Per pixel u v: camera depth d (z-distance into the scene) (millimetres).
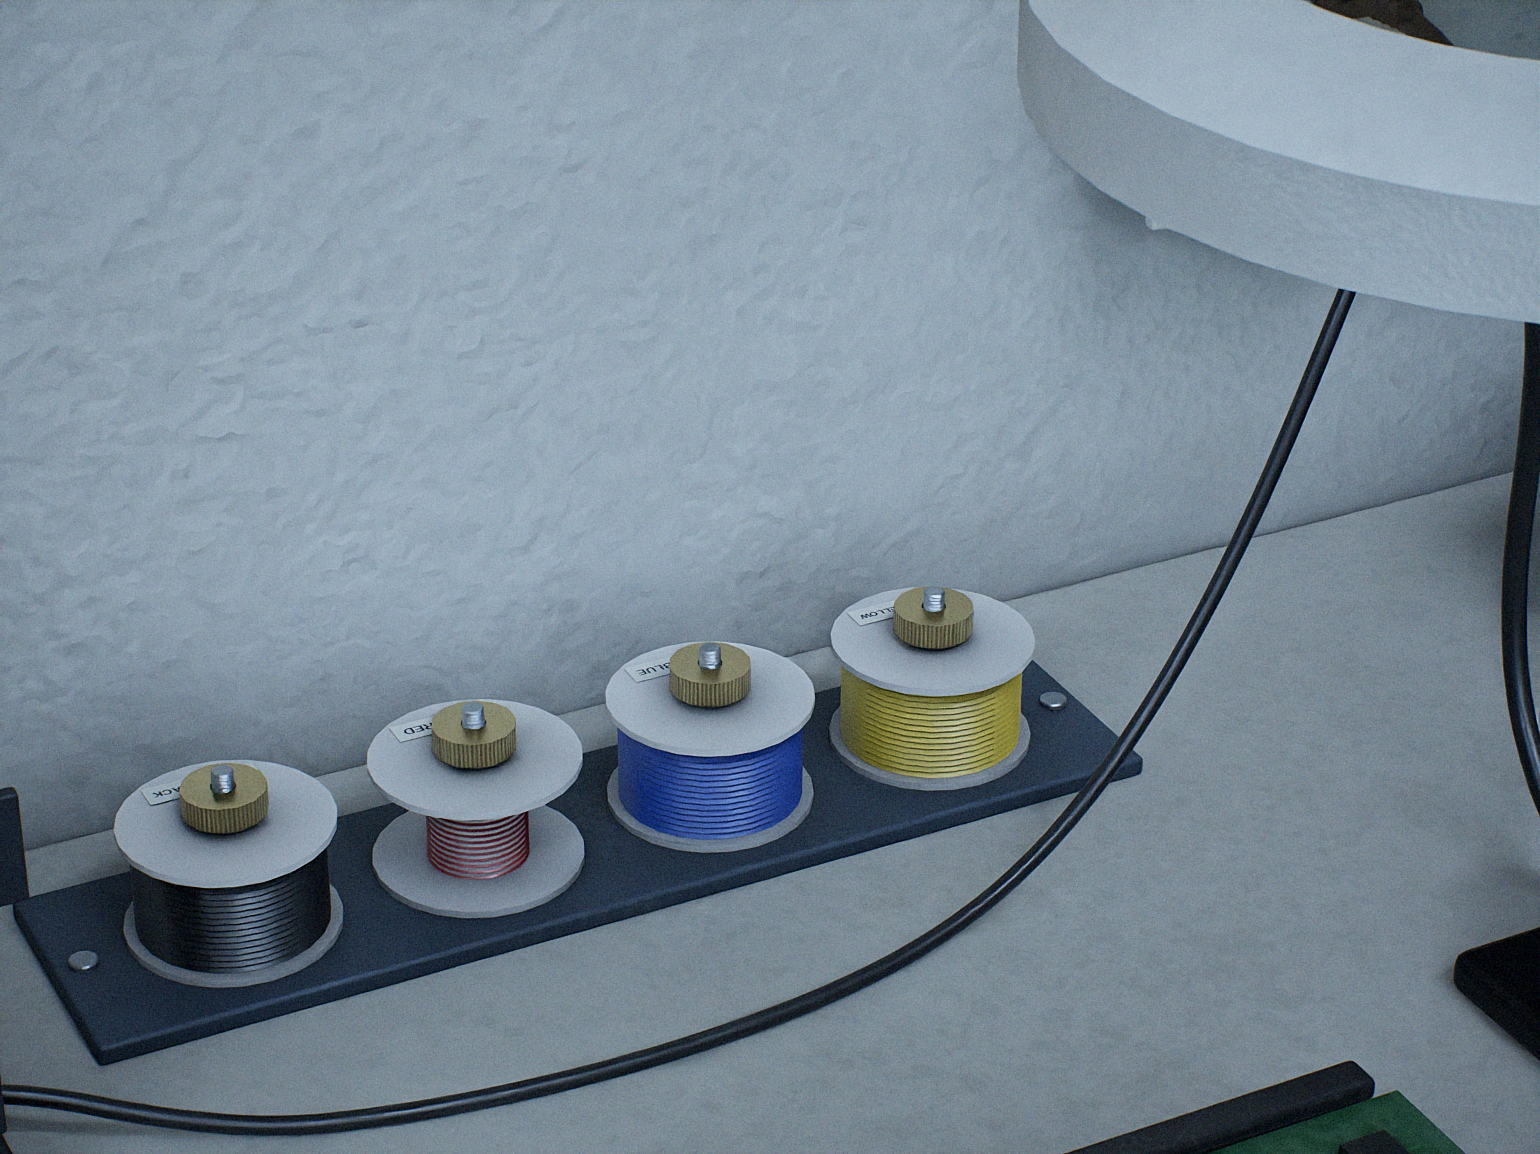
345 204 941
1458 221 521
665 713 969
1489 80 530
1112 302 1072
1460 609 1097
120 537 954
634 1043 906
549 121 958
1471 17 1087
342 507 982
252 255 935
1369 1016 918
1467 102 524
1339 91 532
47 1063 897
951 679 986
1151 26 557
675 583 1045
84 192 906
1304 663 1069
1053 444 1086
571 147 964
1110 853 981
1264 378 1113
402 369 971
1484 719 1042
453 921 941
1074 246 1057
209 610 977
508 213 965
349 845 971
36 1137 872
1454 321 1139
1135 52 556
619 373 1003
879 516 1068
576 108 960
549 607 1028
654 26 960
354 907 946
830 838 976
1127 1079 895
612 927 950
